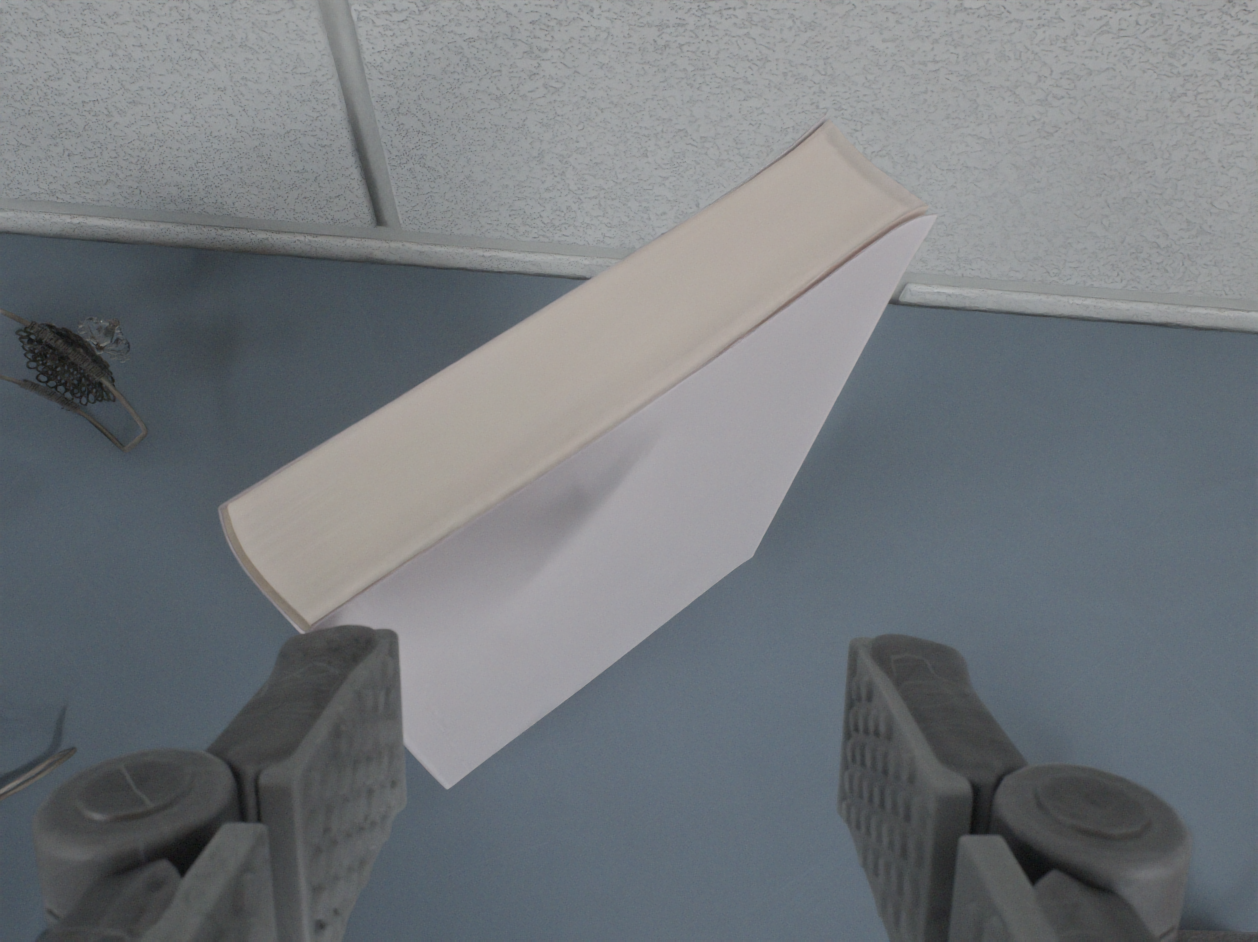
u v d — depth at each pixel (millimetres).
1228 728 334
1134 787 88
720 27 286
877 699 109
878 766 106
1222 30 280
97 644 317
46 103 325
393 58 301
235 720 100
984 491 365
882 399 378
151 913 71
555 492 159
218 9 287
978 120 314
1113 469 373
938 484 365
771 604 340
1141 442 379
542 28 289
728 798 312
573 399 155
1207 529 366
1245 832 320
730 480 235
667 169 341
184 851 81
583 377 157
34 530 331
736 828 309
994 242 369
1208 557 361
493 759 312
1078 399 385
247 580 330
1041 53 289
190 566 330
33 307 367
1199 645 346
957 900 83
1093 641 344
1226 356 400
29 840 292
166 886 74
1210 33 281
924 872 92
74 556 328
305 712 99
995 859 79
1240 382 395
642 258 167
